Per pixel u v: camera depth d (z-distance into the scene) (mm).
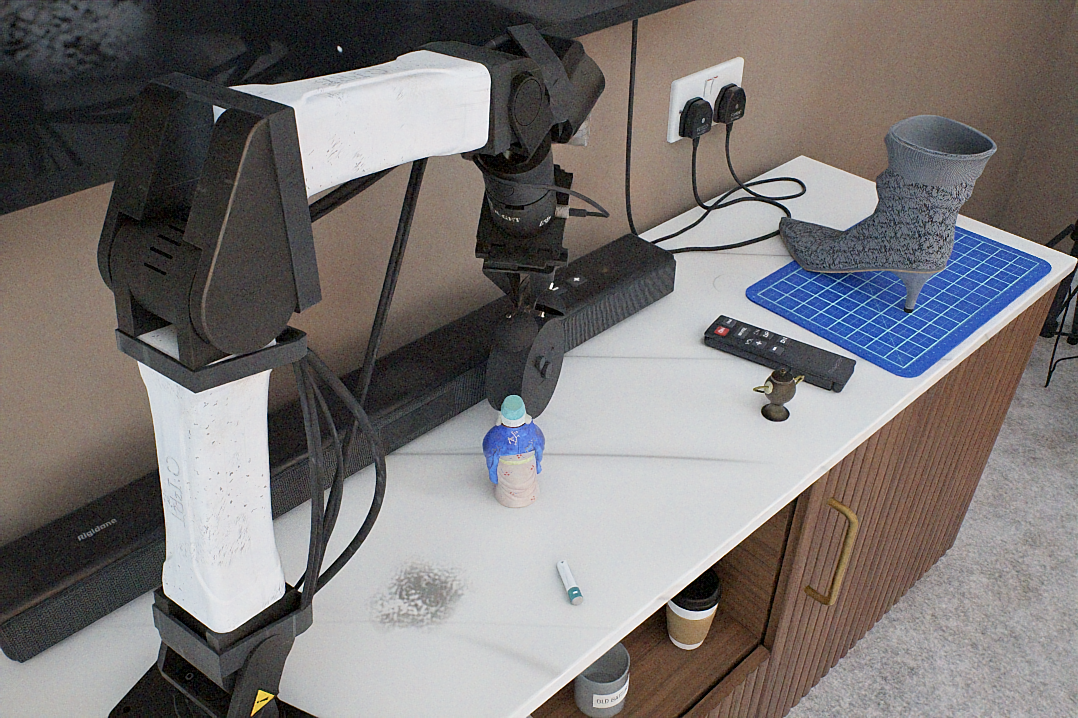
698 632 1072
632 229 1162
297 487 834
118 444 886
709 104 1224
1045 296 1198
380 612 762
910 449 1102
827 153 1567
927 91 1716
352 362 1044
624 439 928
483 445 827
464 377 926
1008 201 2307
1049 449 1946
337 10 702
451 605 767
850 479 997
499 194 703
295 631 607
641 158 1229
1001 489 1854
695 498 862
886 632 1584
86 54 597
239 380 500
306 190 493
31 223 736
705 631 1080
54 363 804
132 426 887
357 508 857
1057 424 2009
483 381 950
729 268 1189
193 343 462
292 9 677
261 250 461
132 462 906
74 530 757
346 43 720
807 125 1479
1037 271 1167
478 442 928
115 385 854
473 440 930
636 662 1092
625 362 1031
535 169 672
